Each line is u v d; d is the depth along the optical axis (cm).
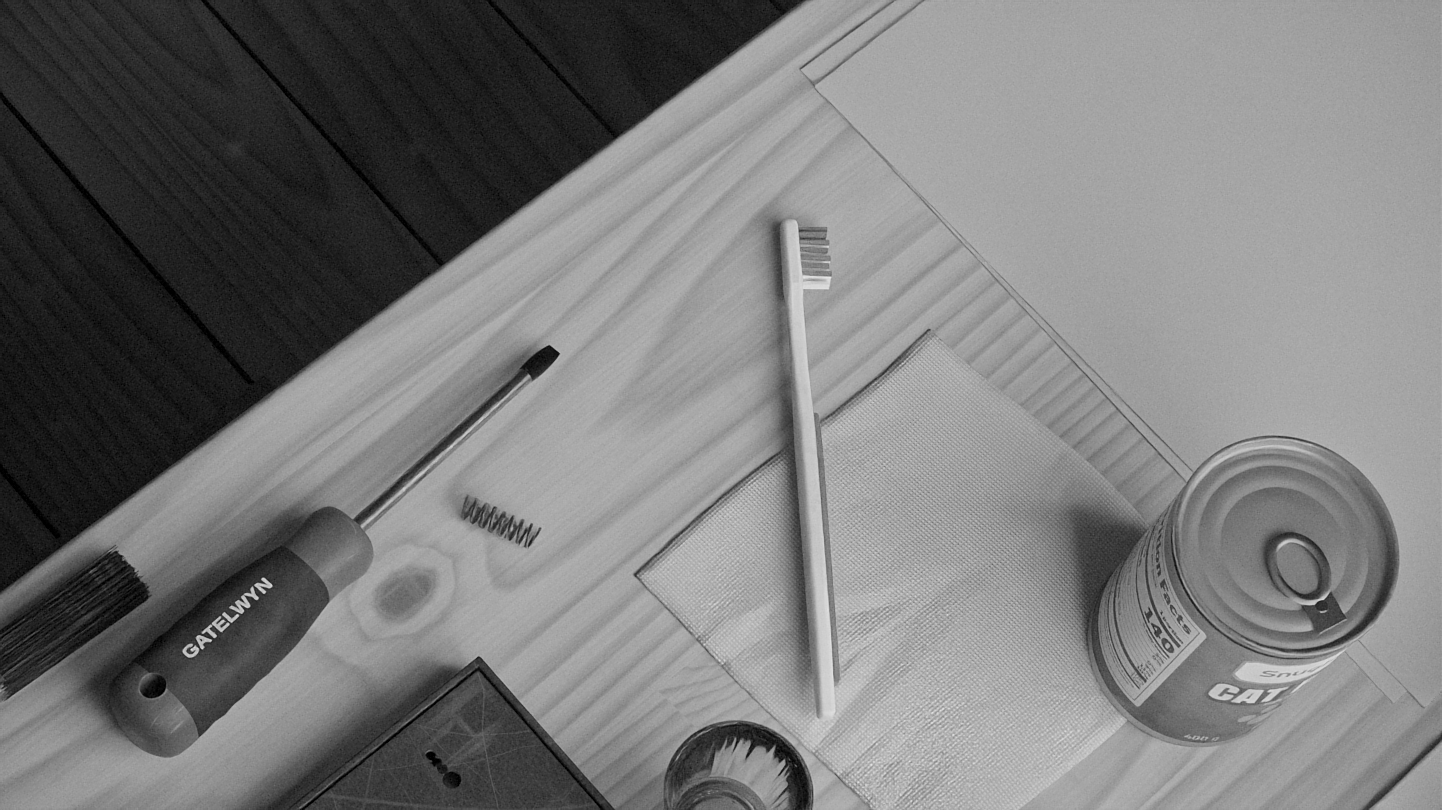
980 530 106.2
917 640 104.3
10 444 183.5
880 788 102.0
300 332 189.0
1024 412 108.2
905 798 102.0
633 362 106.9
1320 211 113.0
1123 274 110.8
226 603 98.3
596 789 98.7
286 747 99.7
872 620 104.3
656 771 101.2
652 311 107.8
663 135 110.5
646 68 199.8
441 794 97.9
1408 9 117.1
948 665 104.1
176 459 184.3
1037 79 113.5
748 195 110.1
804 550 104.1
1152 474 108.1
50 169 190.9
